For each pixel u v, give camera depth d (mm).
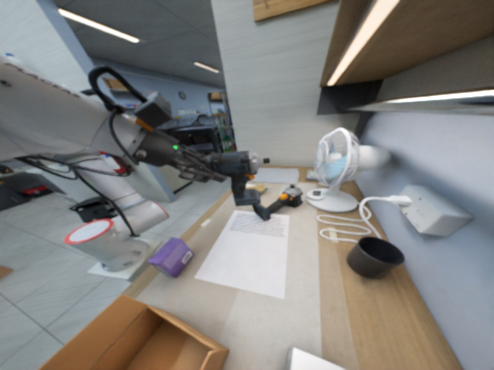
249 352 235
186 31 2342
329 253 384
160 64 3650
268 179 823
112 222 486
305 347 236
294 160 1013
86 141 185
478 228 220
